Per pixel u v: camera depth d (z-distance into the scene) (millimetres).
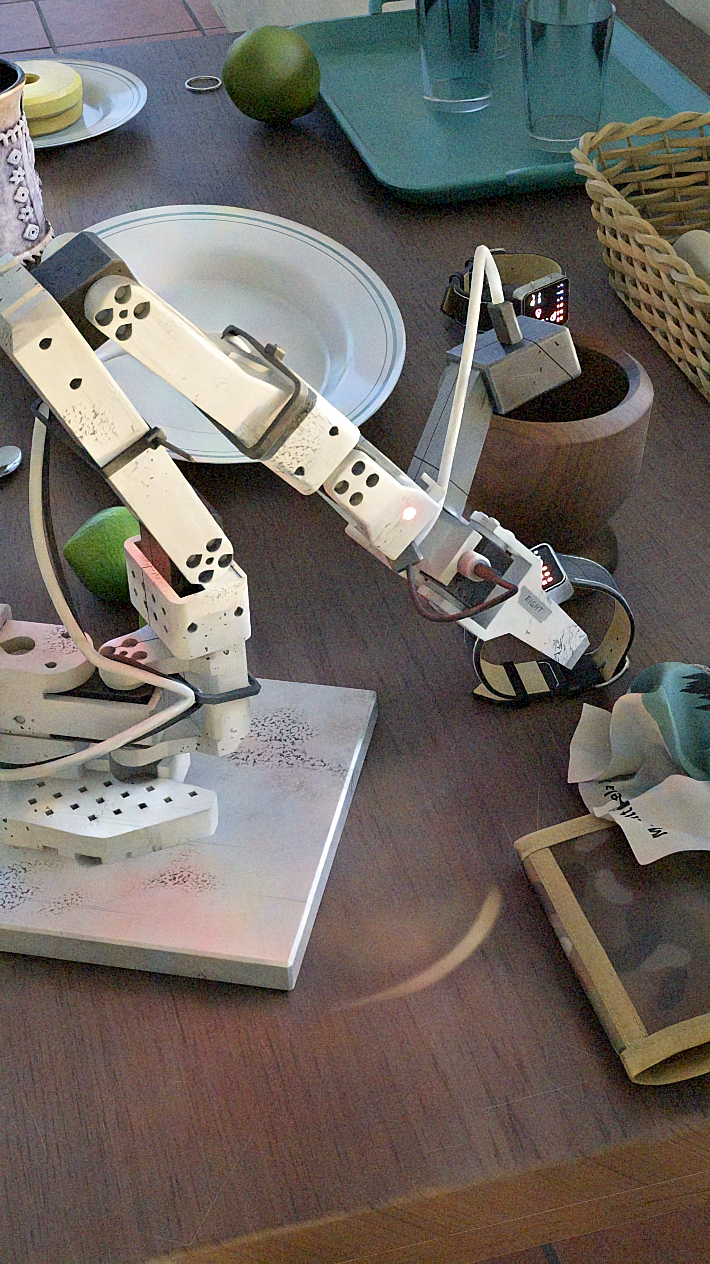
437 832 813
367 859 801
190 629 747
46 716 776
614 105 1459
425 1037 721
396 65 1543
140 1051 720
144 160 1410
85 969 755
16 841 788
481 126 1434
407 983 743
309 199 1345
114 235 1243
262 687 870
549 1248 1514
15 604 957
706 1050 703
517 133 1420
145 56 1588
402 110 1464
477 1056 713
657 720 810
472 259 1193
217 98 1507
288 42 1416
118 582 930
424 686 894
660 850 749
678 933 731
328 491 749
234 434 739
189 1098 701
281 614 944
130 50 1601
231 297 1214
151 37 3810
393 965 751
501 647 917
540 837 784
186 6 3963
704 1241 1513
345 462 742
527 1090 699
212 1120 692
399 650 917
